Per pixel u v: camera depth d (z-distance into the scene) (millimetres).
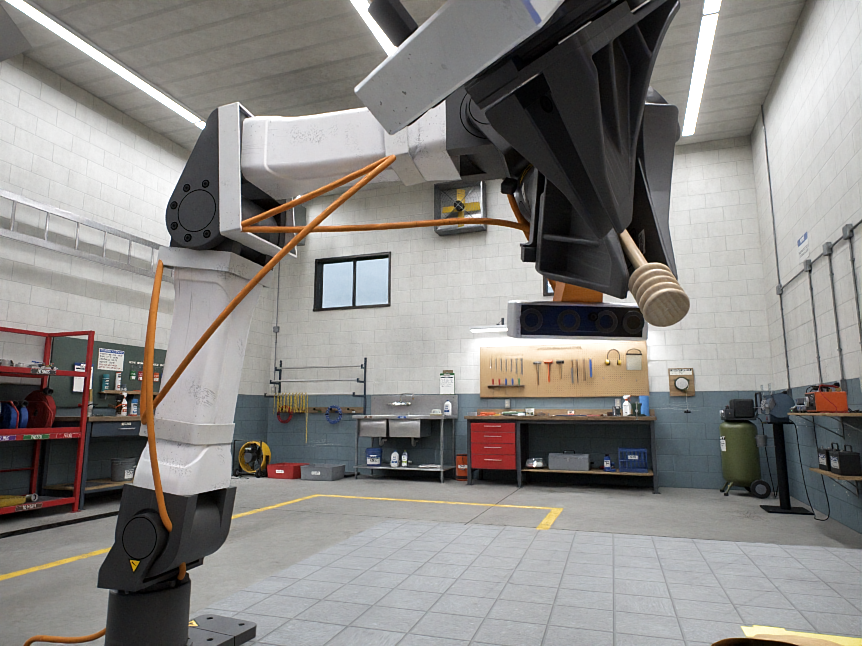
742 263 7363
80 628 2527
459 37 197
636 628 561
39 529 4650
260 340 9358
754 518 5150
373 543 921
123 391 6652
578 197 262
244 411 8882
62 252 6019
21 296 5716
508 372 8162
